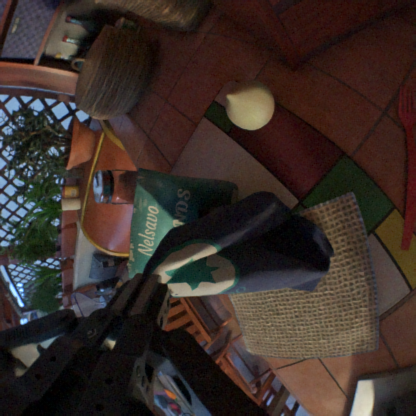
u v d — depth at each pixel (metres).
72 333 0.060
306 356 0.223
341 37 0.143
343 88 0.173
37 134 0.562
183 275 0.126
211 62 0.309
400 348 0.125
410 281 0.132
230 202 0.281
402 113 0.121
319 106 0.201
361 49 0.135
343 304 0.192
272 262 0.162
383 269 0.161
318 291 0.217
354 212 0.185
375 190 0.166
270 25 0.134
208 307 1.719
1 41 0.223
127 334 0.060
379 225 0.165
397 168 0.144
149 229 0.198
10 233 1.123
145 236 0.200
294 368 0.239
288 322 0.246
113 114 0.476
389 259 0.156
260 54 0.242
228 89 0.290
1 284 1.242
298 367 0.235
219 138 0.313
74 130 0.638
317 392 0.204
